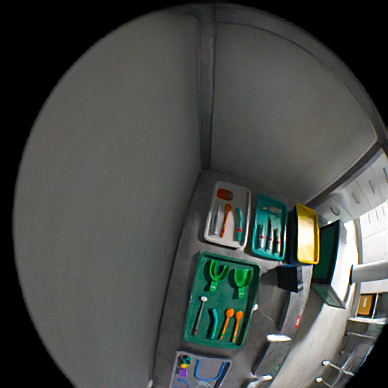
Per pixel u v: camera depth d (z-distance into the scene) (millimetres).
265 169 523
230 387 237
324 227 608
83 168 68
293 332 320
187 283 392
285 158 410
